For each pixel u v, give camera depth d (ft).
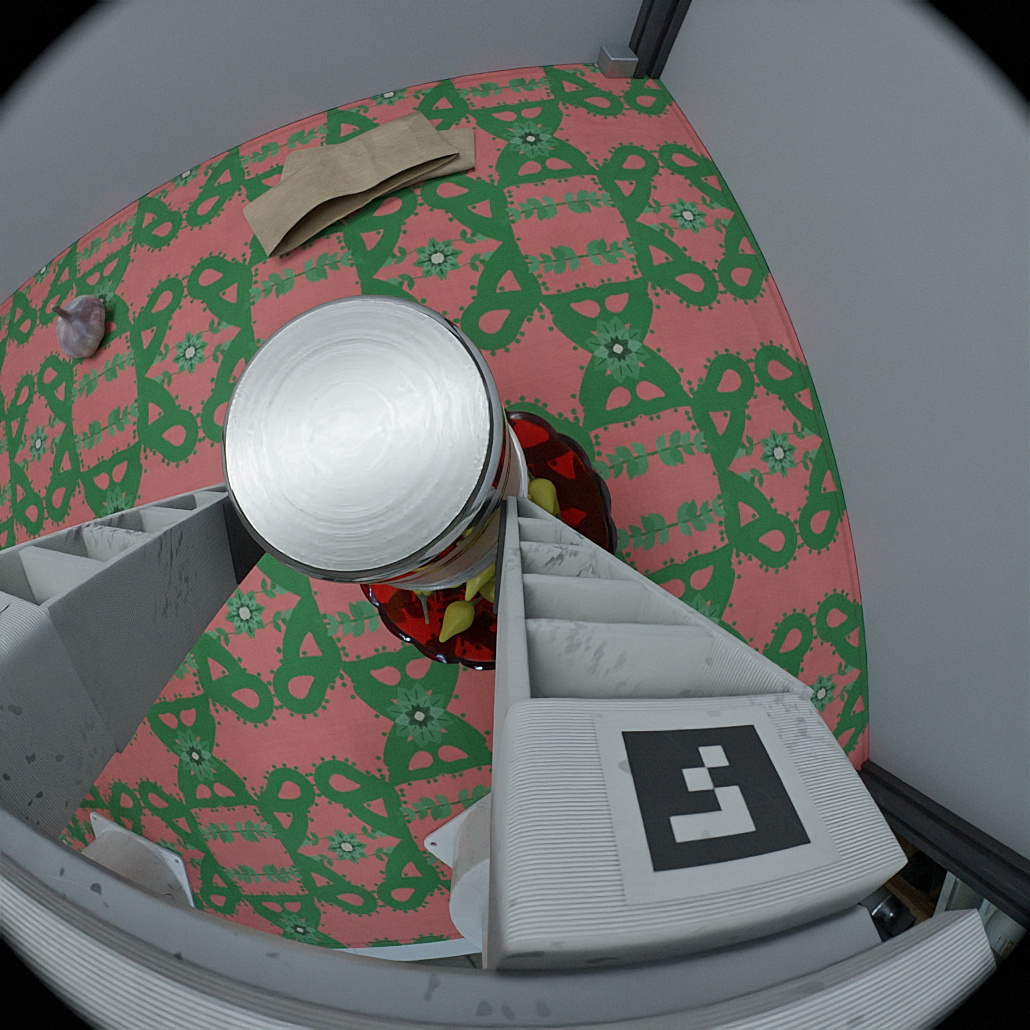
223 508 0.269
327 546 0.240
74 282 0.922
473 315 0.991
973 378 0.548
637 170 1.011
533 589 0.209
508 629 0.167
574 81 1.001
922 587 0.804
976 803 0.597
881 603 0.963
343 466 0.242
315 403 0.242
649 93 1.013
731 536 1.024
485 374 0.250
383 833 0.985
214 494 0.276
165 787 0.950
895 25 0.297
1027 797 0.444
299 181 0.878
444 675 0.992
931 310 0.591
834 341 0.902
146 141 0.745
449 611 0.877
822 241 0.800
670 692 0.185
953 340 0.566
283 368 0.242
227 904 0.957
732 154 0.933
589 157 1.004
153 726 0.950
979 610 0.632
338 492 0.241
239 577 0.290
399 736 0.987
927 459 0.723
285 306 0.968
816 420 1.037
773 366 1.030
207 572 0.253
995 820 0.523
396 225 0.980
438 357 0.247
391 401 0.245
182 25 0.464
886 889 2.555
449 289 0.988
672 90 0.995
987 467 0.567
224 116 0.814
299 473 0.240
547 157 0.998
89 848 0.788
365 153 0.902
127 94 0.561
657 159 1.014
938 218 0.480
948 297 0.539
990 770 0.571
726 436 1.023
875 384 0.817
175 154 0.852
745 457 1.026
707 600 1.022
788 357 1.032
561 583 0.208
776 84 0.650
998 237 0.378
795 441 1.033
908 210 0.536
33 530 0.923
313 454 0.241
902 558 0.861
